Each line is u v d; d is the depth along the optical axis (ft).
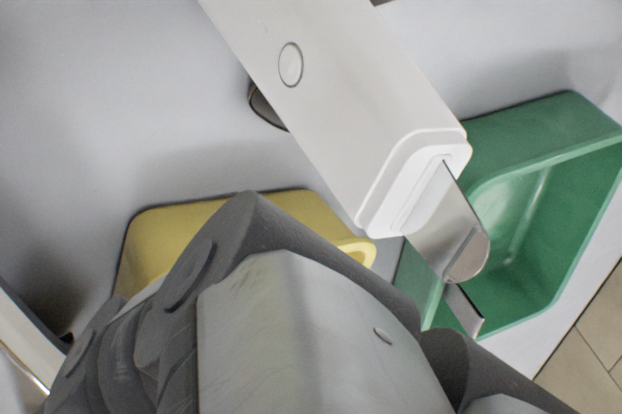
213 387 0.216
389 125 0.793
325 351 0.213
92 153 1.230
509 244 2.034
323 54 0.862
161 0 1.087
